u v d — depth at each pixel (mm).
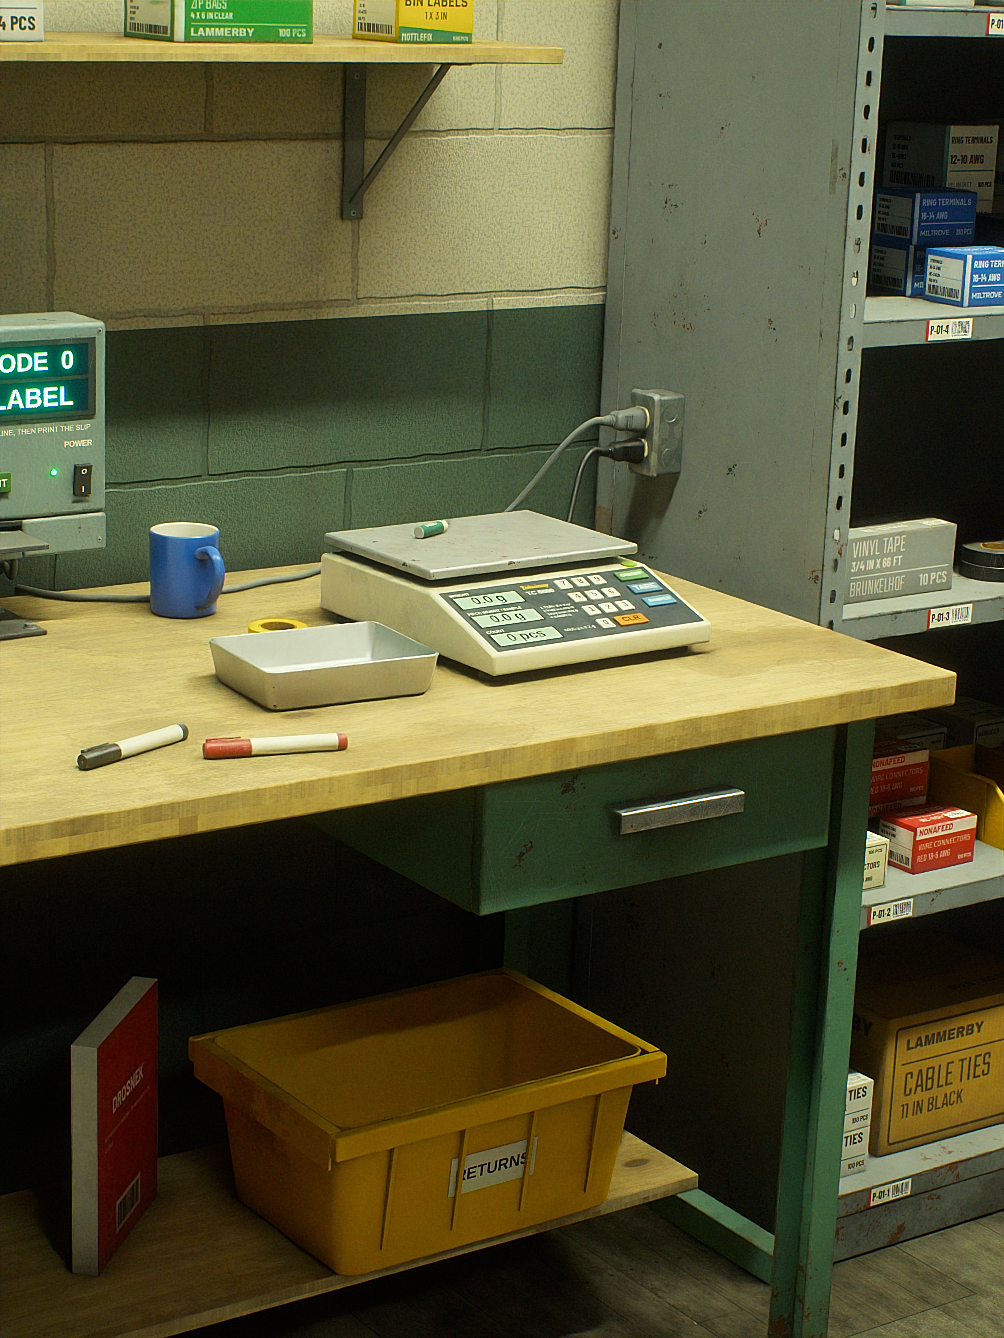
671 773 2855
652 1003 3676
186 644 3008
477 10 3370
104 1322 2971
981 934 4274
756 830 2943
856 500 3903
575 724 2765
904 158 3702
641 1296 3492
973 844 3634
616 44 3500
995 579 3539
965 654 4104
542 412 3573
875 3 3119
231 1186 3304
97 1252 3063
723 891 3519
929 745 3886
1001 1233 3699
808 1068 3174
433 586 2979
